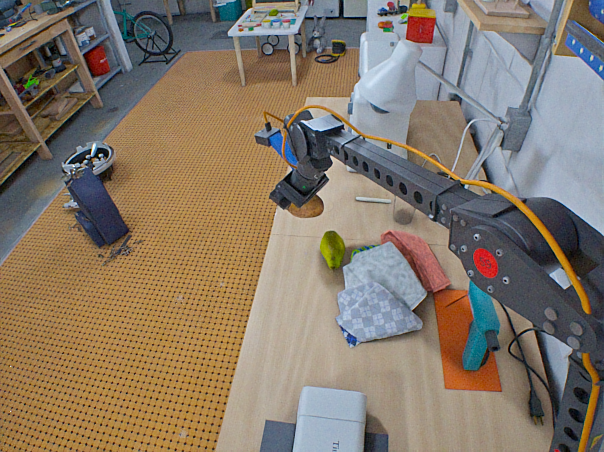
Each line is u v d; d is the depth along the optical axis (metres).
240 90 3.216
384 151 0.474
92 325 1.633
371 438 0.583
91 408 1.363
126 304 1.706
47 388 1.424
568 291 0.245
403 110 0.742
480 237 0.285
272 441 0.590
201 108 3.031
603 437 0.283
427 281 0.789
